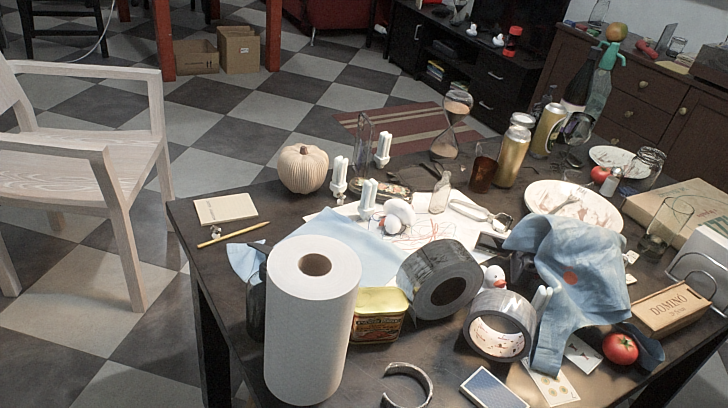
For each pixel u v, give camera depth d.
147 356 1.609
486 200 1.257
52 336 1.618
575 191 1.316
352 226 1.083
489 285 0.934
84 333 1.644
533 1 3.006
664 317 0.932
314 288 0.611
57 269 1.847
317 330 0.631
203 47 3.582
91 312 1.715
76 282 1.811
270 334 0.672
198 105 3.051
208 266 0.933
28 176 1.546
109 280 1.840
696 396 1.801
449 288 0.906
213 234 0.997
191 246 0.970
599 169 1.389
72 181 1.555
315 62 3.913
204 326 1.220
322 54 4.080
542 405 0.794
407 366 0.793
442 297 0.897
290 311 0.615
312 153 1.126
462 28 3.462
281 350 0.668
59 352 1.576
